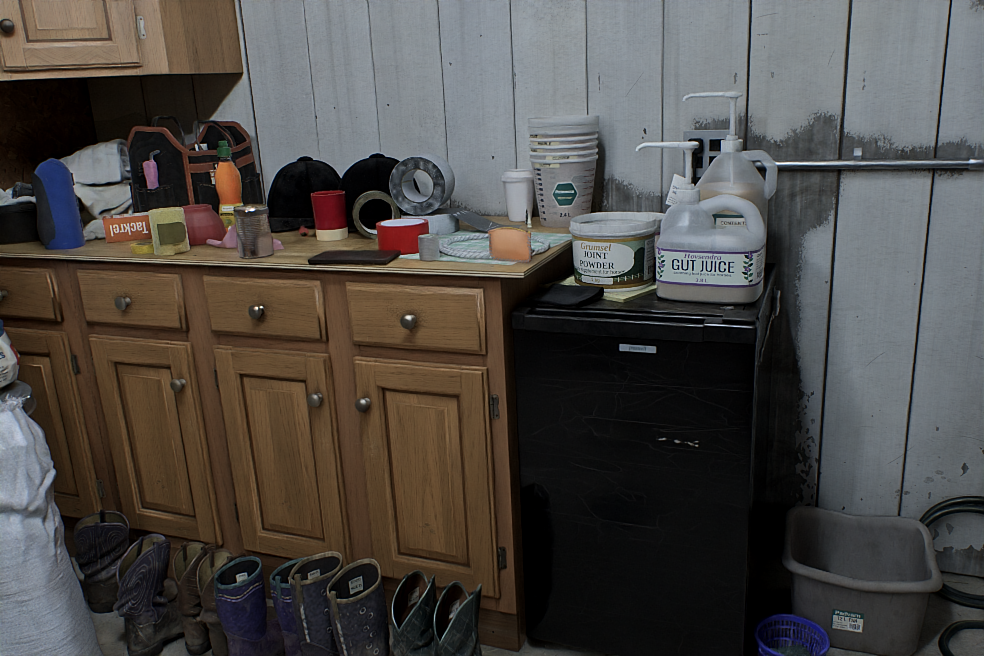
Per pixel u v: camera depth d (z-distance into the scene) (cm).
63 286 207.9
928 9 176.6
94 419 217.4
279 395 189.9
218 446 203.9
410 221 187.3
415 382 175.2
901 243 191.3
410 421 178.6
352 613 159.8
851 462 209.7
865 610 178.6
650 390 159.6
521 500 177.5
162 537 196.6
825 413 208.6
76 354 213.0
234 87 244.8
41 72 203.8
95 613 211.3
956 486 202.1
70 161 239.9
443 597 163.4
